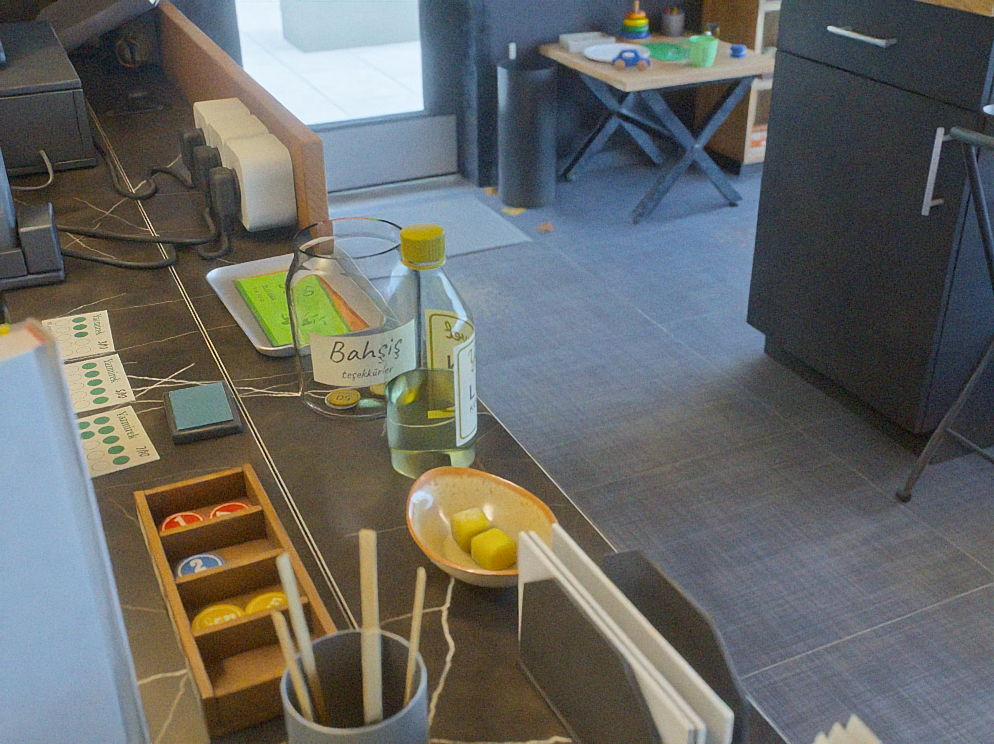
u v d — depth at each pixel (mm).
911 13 2090
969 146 1945
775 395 2679
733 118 4068
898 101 2168
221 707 541
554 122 3757
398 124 3965
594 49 3741
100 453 781
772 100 2519
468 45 3847
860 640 1923
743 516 2247
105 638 478
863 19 2207
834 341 2499
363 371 787
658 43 3851
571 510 715
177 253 1109
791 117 2471
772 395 2680
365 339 775
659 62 3612
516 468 759
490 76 3862
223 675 579
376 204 3905
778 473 2382
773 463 2417
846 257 2402
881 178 2255
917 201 2177
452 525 668
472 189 4034
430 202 3904
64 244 1134
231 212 1114
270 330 938
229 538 673
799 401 2653
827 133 2374
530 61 3787
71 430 430
